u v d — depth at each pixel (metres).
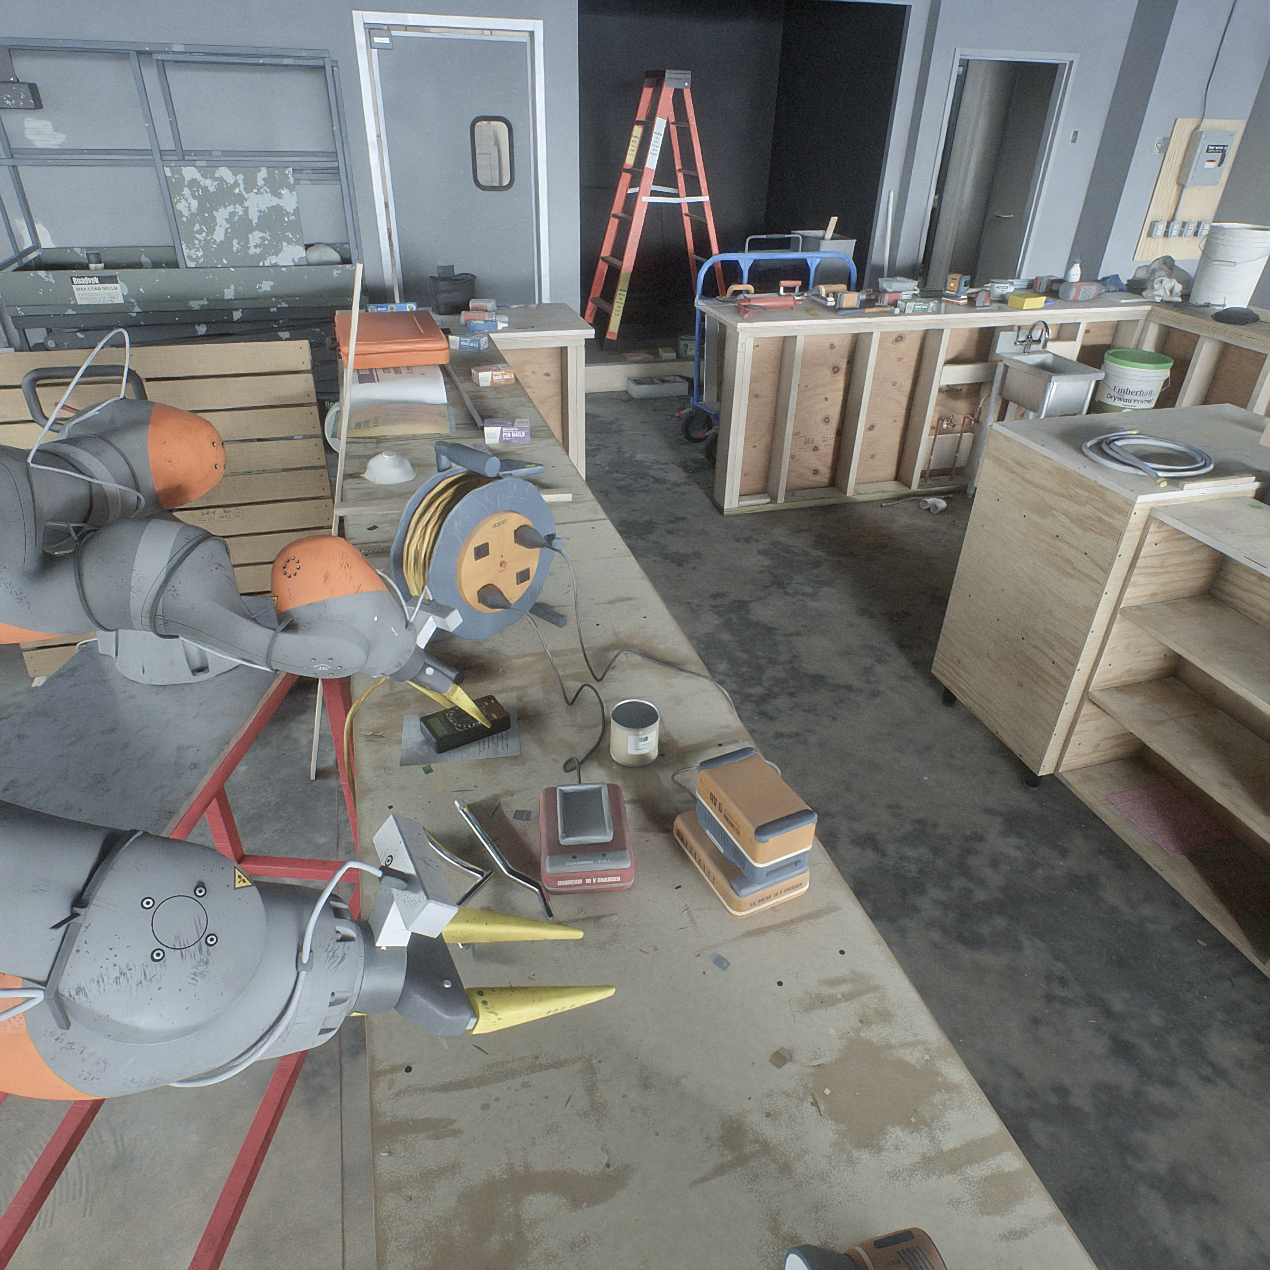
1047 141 6.201
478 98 4.940
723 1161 0.821
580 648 1.571
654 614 1.680
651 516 4.369
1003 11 5.625
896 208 6.094
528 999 0.616
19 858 0.421
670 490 4.662
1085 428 2.547
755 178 7.542
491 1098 0.867
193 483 1.323
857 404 4.335
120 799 1.226
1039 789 2.702
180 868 0.461
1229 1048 1.972
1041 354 4.302
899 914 2.272
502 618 1.535
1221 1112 1.845
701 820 1.127
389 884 0.540
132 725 1.367
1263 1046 1.978
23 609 0.981
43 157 4.470
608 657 1.548
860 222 6.314
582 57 6.705
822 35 6.465
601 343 6.534
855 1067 0.905
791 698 3.077
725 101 7.157
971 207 7.515
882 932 2.222
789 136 7.131
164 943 0.436
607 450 5.158
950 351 4.448
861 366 4.254
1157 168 6.136
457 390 2.889
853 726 2.949
